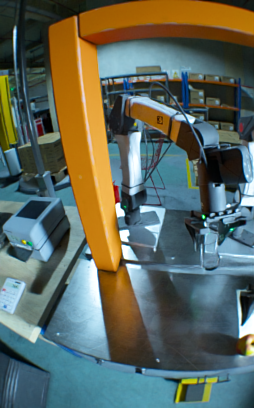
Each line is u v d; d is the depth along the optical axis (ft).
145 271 1.779
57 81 0.897
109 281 1.704
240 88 13.846
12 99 15.991
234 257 1.766
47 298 1.821
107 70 17.586
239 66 13.712
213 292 1.467
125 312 1.411
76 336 1.211
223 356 0.929
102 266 1.774
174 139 1.213
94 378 2.319
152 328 1.262
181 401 1.731
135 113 1.427
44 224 2.260
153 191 8.036
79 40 0.740
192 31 0.674
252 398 1.266
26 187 9.093
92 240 1.584
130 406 1.764
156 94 18.267
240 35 0.559
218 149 1.094
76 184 1.293
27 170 9.550
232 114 17.251
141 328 1.271
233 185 7.720
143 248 2.048
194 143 1.074
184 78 16.464
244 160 0.917
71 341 1.166
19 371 1.551
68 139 1.110
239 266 1.656
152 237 2.125
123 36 0.807
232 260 1.738
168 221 2.406
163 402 1.791
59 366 2.475
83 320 1.347
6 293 1.754
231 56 13.308
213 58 14.152
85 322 1.331
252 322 1.105
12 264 2.250
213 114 17.933
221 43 12.703
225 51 13.172
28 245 2.164
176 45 14.326
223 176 1.041
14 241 2.234
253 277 1.497
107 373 2.433
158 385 2.148
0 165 15.322
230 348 0.971
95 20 0.637
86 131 1.060
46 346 2.851
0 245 2.594
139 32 0.747
